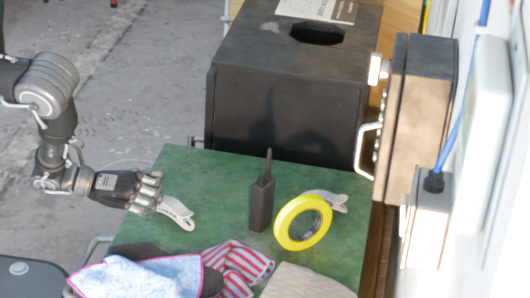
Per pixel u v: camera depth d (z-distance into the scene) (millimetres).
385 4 2652
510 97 552
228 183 2070
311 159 2288
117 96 3572
